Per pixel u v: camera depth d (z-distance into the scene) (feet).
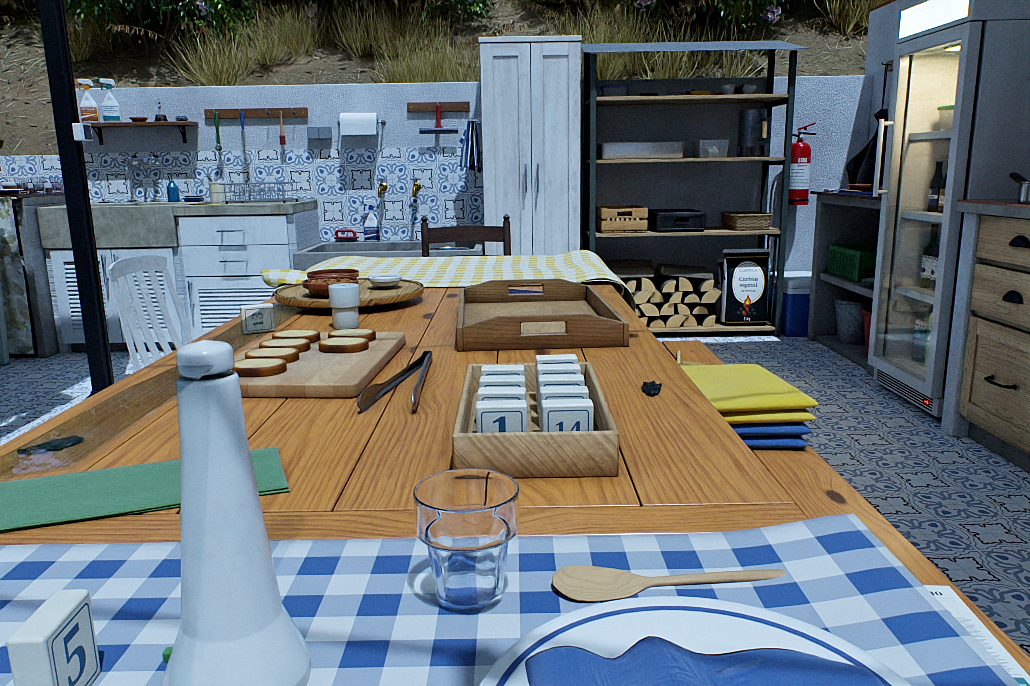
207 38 20.064
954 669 1.566
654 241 17.001
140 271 8.581
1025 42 9.488
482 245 15.703
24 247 14.700
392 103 16.352
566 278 7.260
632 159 15.224
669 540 2.211
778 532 2.203
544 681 1.481
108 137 16.485
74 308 15.342
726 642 1.658
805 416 5.591
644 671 1.488
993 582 6.603
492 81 14.864
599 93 16.322
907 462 9.248
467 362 4.301
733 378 6.106
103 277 15.183
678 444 2.993
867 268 13.889
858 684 1.472
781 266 15.682
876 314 11.994
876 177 11.527
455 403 3.559
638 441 3.033
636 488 2.598
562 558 2.122
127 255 15.091
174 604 1.930
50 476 2.761
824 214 15.003
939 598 3.669
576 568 2.028
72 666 1.556
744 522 2.336
